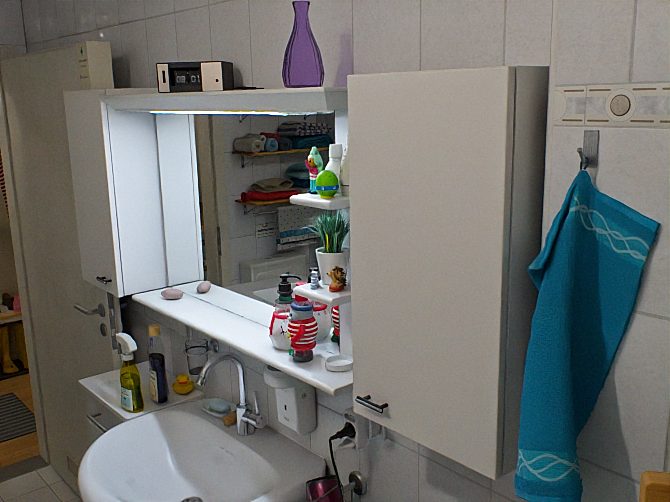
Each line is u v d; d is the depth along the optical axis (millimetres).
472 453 1138
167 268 2297
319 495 1630
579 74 958
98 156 2142
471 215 1060
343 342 1608
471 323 1095
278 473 1795
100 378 2485
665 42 864
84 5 2598
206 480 1989
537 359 964
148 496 1924
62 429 3244
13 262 4872
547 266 976
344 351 1610
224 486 1932
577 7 945
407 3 1388
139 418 2123
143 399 2303
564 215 980
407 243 1175
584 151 967
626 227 932
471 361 1108
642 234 918
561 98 985
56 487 3323
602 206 956
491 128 1006
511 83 978
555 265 963
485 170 1026
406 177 1152
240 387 1979
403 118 1136
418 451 1578
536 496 942
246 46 1837
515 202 1026
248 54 1836
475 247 1064
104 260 2243
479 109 1017
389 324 1243
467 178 1055
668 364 928
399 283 1206
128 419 2168
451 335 1132
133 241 2204
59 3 2782
